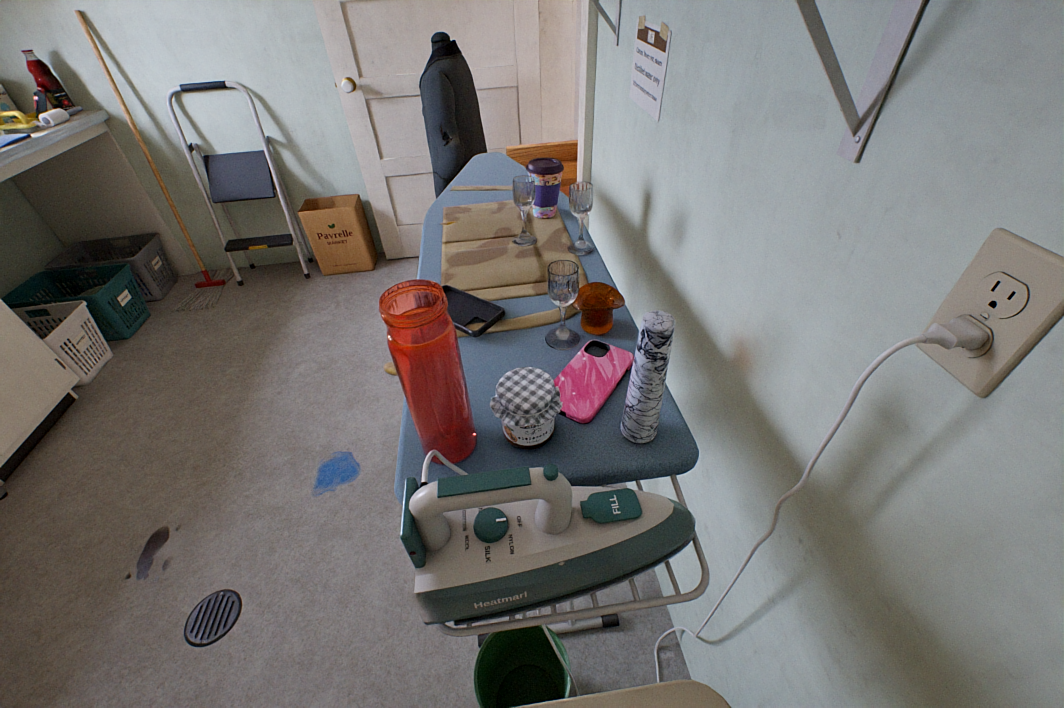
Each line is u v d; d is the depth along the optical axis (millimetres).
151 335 2319
